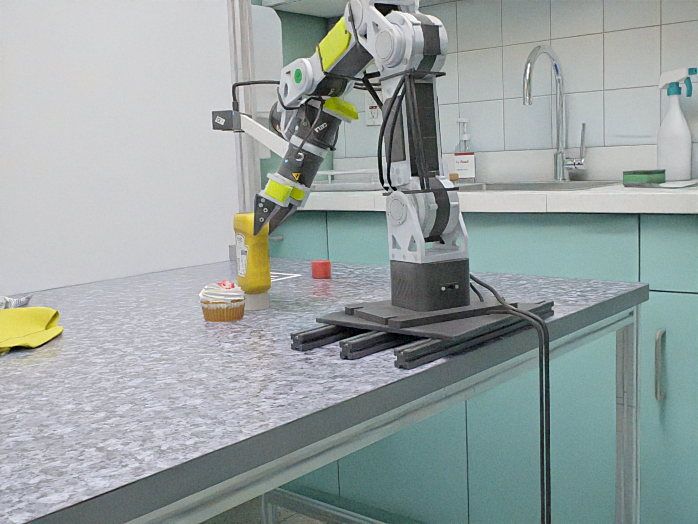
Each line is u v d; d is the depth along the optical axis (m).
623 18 2.086
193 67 1.760
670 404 1.558
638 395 1.322
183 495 0.606
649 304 1.560
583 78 2.174
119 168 1.632
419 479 1.975
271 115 1.229
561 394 1.703
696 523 1.554
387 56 0.963
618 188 1.721
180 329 1.098
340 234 2.037
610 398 1.635
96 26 1.576
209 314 1.138
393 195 0.984
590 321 1.141
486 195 1.724
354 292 1.341
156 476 0.586
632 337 1.295
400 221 0.977
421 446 1.958
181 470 0.603
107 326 1.141
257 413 0.715
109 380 0.848
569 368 1.684
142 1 1.653
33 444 0.657
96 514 0.550
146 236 1.690
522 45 2.274
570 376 1.685
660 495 1.593
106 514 0.556
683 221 1.500
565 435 1.709
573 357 1.675
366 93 2.637
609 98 2.136
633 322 1.292
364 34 1.022
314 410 0.716
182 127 1.746
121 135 1.632
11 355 0.984
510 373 0.994
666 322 1.543
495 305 0.983
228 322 1.133
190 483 0.610
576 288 1.285
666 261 1.529
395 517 2.138
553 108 2.239
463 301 0.986
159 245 1.716
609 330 1.218
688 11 1.983
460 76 2.413
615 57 2.112
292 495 1.908
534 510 1.780
